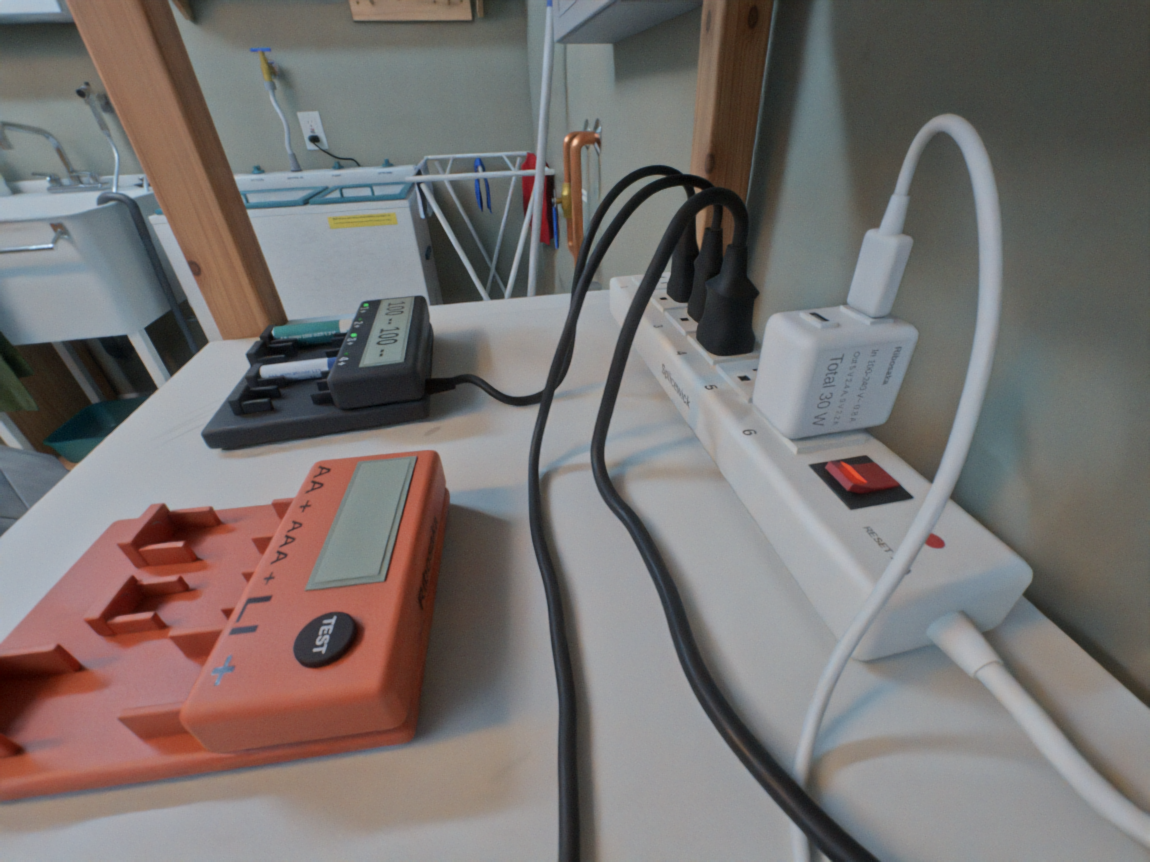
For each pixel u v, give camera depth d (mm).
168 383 311
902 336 165
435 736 132
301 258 1507
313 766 127
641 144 676
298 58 1589
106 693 134
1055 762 111
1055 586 216
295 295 1561
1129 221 174
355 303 1613
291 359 304
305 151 1728
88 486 226
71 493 222
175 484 225
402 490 172
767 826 114
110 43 271
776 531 174
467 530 197
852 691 140
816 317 172
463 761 127
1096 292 187
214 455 244
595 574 177
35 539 198
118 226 1361
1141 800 116
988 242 98
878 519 153
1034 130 200
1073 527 206
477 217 1963
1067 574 210
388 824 116
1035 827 112
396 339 273
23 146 1560
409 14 1571
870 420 182
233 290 353
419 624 143
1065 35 184
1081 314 193
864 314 172
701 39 356
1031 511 222
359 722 119
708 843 112
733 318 237
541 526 191
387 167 1729
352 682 115
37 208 1536
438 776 124
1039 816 114
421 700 141
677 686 142
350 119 1706
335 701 113
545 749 129
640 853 111
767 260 409
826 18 305
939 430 266
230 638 125
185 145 302
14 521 499
